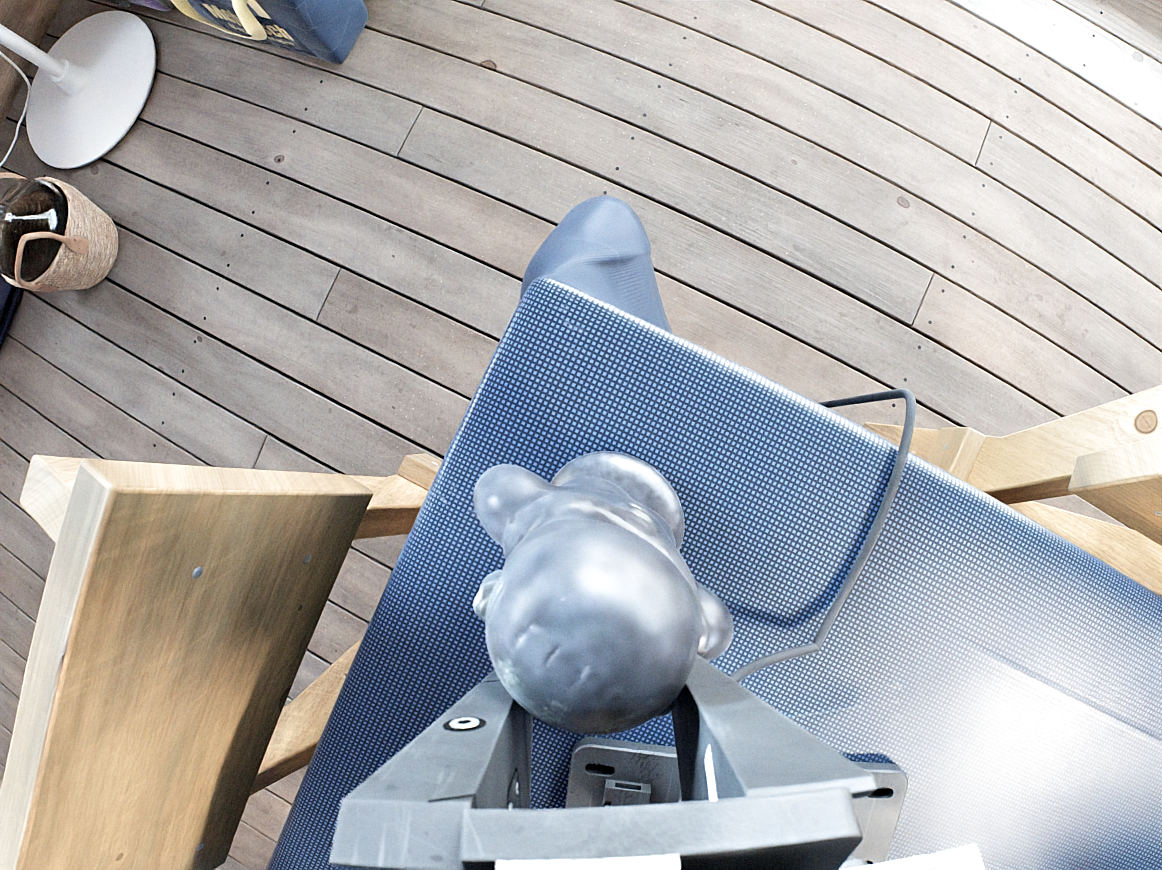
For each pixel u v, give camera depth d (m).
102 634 0.288
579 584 0.126
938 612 0.328
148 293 1.190
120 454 1.203
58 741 0.280
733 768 0.093
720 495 0.338
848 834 0.074
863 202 1.065
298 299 1.160
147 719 0.342
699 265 1.094
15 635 1.246
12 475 1.235
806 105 1.070
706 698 0.131
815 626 0.335
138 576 0.298
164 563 0.312
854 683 0.334
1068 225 1.033
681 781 0.155
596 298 0.342
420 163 1.134
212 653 0.379
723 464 0.337
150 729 0.348
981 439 0.648
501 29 1.116
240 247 1.169
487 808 0.098
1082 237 1.026
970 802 0.328
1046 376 1.041
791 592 0.336
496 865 0.075
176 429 1.189
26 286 1.004
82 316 1.208
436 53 1.127
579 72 1.105
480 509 0.202
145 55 1.165
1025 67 1.026
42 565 1.231
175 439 1.190
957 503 0.324
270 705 0.469
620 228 0.504
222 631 0.380
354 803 0.086
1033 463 0.539
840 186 1.068
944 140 1.048
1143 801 0.317
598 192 1.107
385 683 0.354
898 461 0.323
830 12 1.060
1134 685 0.316
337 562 0.473
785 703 0.338
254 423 1.173
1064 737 0.322
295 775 1.182
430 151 1.132
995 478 0.596
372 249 1.145
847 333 1.074
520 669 0.126
